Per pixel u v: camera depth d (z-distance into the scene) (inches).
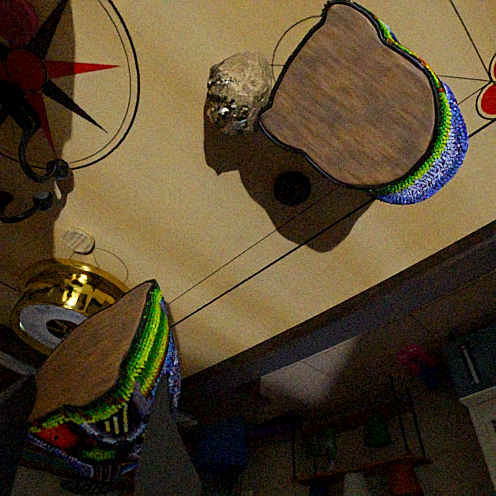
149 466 4.42
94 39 8.65
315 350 17.45
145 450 4.72
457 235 12.99
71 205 12.51
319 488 74.25
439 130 6.75
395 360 71.04
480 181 11.29
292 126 8.05
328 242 13.44
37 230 13.41
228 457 72.40
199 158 11.13
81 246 13.51
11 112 9.29
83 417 5.68
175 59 9.03
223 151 10.94
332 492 78.53
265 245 13.64
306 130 7.95
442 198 11.85
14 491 86.44
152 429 5.17
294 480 76.46
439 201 11.94
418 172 7.28
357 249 13.65
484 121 9.84
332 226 12.88
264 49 8.82
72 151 10.98
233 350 19.06
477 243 12.47
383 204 12.13
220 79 8.08
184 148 10.89
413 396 78.00
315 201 12.15
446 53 8.62
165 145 10.83
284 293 15.58
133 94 9.70
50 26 8.39
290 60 7.42
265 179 11.61
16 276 15.42
